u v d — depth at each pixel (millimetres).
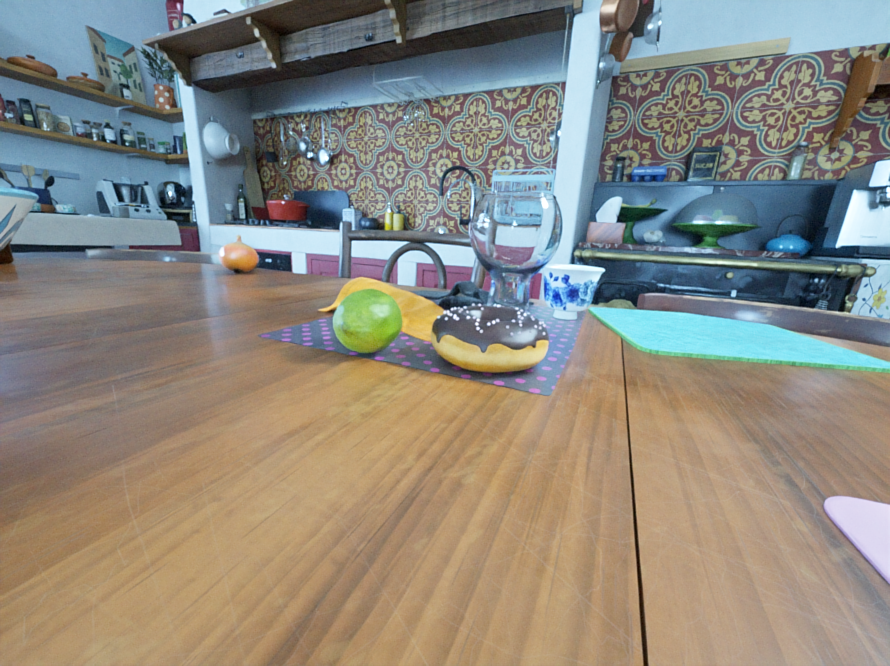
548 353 354
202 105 2341
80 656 92
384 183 2499
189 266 932
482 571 121
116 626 99
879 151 1494
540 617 107
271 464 170
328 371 285
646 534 139
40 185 2478
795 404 267
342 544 128
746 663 97
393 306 317
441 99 2207
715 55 1635
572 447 196
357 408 228
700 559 129
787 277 1243
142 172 2996
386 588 113
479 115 2134
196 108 2293
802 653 101
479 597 112
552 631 103
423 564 122
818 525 148
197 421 203
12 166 2341
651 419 232
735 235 1666
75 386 238
